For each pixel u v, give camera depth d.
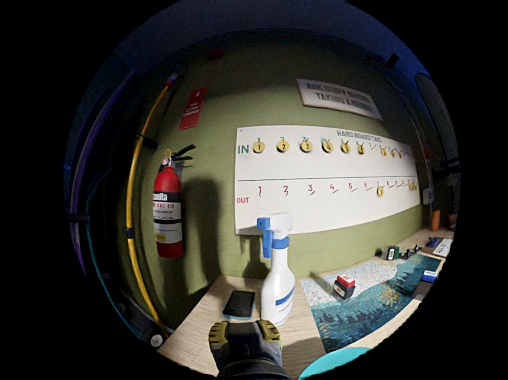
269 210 0.363
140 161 0.460
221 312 0.166
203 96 0.479
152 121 0.503
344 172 0.363
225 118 0.445
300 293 0.240
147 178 0.436
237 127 0.417
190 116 0.461
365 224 0.339
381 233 0.322
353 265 0.309
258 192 0.374
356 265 0.301
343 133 0.386
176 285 0.344
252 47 0.568
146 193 0.424
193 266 0.359
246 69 0.502
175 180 0.346
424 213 0.281
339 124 0.408
